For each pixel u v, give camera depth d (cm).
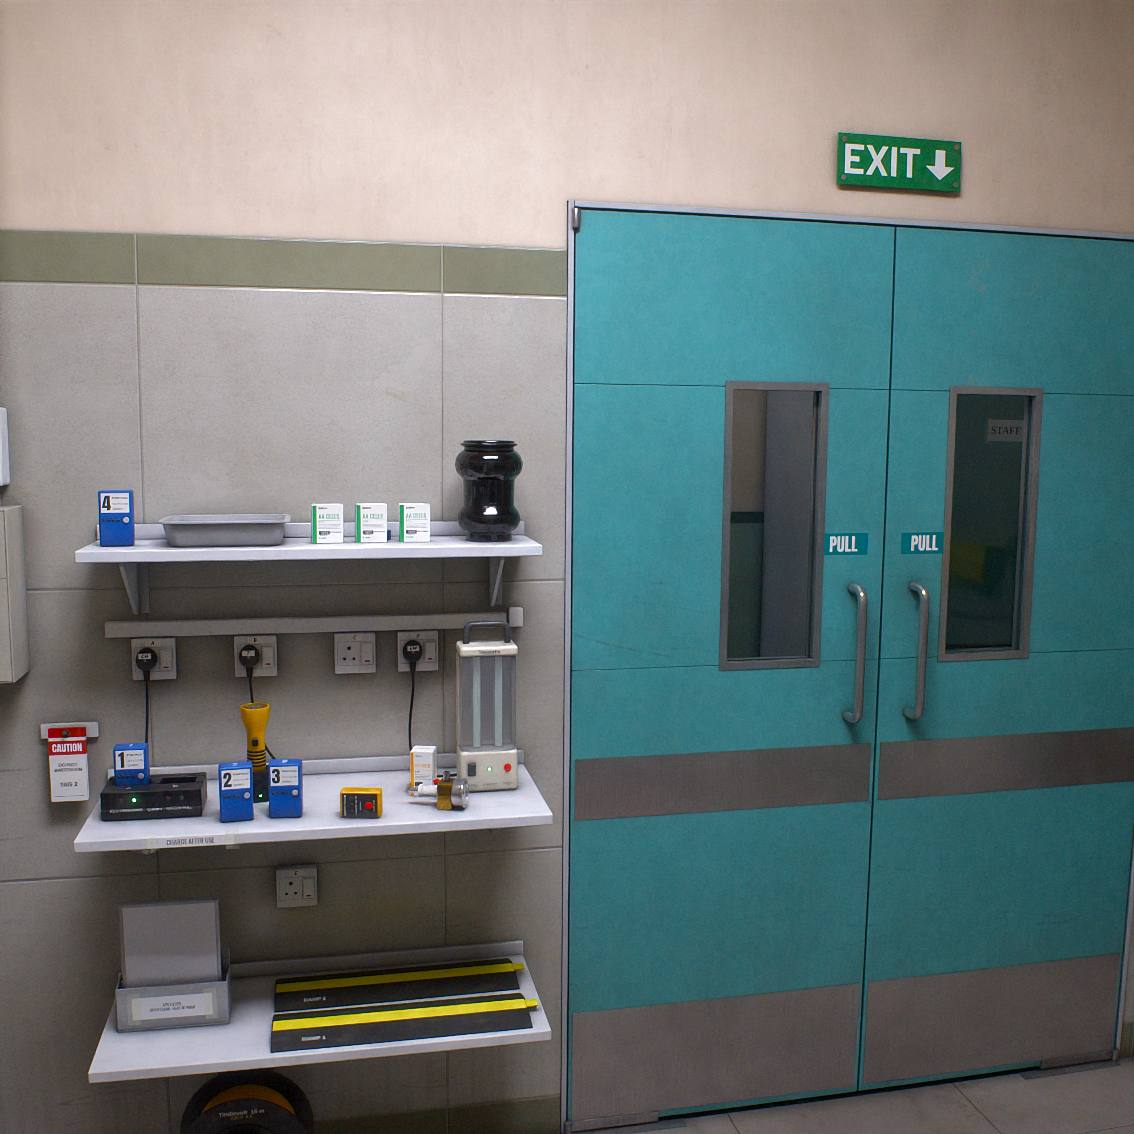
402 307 229.0
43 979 229.6
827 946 266.6
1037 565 266.3
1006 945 277.1
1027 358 259.4
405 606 236.2
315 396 227.5
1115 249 260.9
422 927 245.2
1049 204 256.7
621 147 234.9
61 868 227.8
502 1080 253.4
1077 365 262.3
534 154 231.4
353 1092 246.4
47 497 219.1
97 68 212.3
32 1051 230.8
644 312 239.4
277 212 222.3
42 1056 231.4
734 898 260.0
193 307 220.6
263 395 225.3
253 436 225.9
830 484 252.8
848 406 251.5
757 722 255.9
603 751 249.1
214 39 216.1
